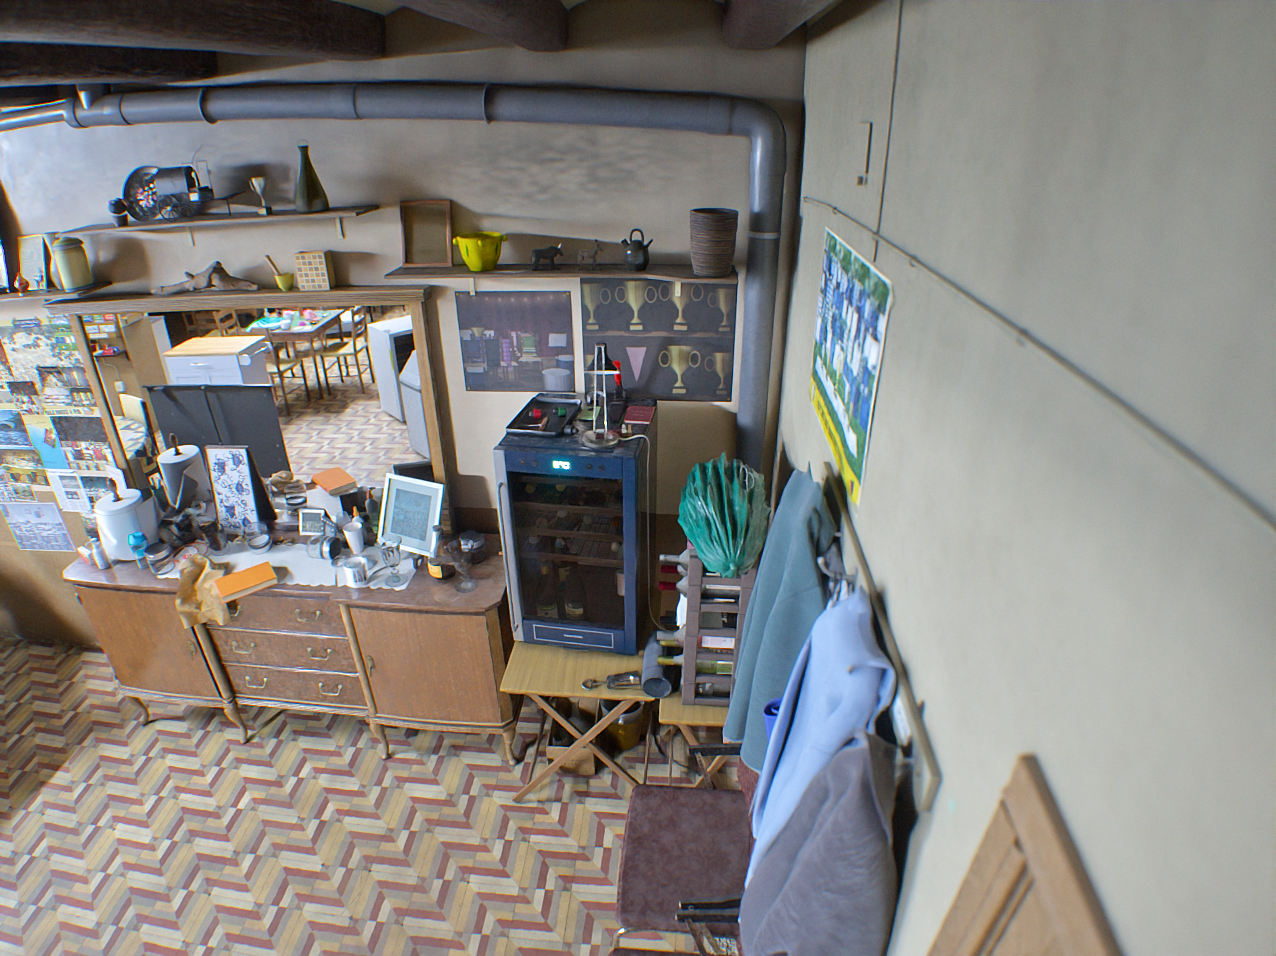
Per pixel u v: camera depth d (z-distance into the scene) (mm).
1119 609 536
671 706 2426
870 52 1336
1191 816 426
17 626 3670
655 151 2300
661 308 2555
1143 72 489
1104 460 567
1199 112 429
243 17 1450
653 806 2347
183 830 2700
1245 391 401
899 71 1147
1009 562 744
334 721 3277
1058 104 627
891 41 1187
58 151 2394
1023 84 698
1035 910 619
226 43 1445
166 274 2613
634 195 2373
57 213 2513
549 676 2560
